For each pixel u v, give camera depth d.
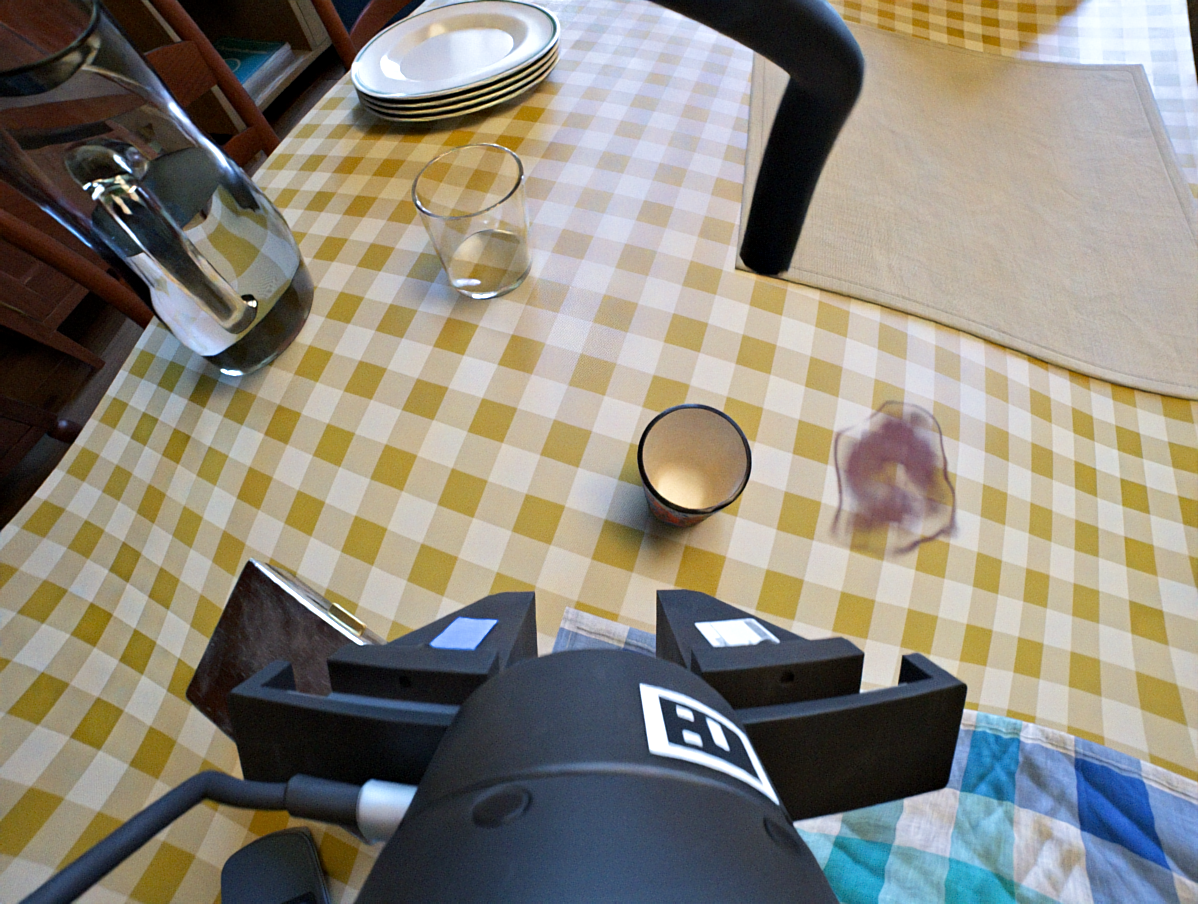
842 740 0.089
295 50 1.528
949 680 0.091
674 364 0.331
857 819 0.235
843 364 0.331
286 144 0.428
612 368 0.331
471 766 0.056
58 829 0.233
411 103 0.382
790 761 0.089
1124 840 0.225
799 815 0.089
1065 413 0.320
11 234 0.454
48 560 0.286
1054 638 0.264
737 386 0.326
